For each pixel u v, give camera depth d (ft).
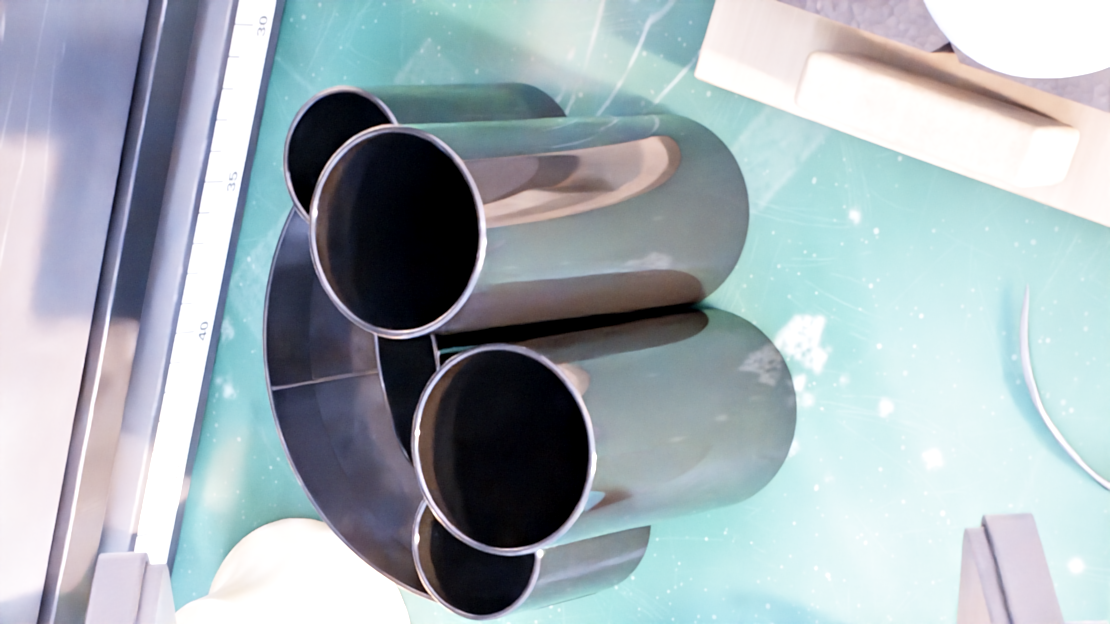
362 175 2.272
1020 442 2.421
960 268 2.425
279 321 2.768
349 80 2.750
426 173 2.358
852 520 2.523
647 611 2.660
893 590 2.512
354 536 2.754
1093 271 2.359
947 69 2.371
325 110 2.453
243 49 2.743
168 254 2.798
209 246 2.816
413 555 2.546
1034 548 0.928
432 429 2.339
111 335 2.735
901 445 2.484
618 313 2.456
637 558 2.636
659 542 2.640
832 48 2.427
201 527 2.951
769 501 2.567
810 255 2.503
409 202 2.358
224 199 2.808
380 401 2.781
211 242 2.816
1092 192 2.318
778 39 2.454
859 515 2.518
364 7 2.726
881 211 2.458
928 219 2.434
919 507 2.484
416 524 2.537
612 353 2.314
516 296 2.237
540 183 2.230
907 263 2.452
